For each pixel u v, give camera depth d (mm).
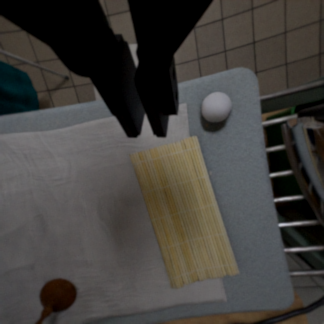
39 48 1154
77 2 79
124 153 321
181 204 320
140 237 341
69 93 1180
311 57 1100
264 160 315
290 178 844
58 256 351
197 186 315
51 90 1182
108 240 344
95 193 333
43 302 348
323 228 899
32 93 945
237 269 330
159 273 348
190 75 1134
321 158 271
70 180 332
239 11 1084
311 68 1107
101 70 82
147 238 341
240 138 310
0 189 338
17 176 334
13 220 345
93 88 1169
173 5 62
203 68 1126
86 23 77
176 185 315
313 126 266
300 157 294
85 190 333
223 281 345
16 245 351
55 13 63
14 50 1162
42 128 322
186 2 61
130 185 328
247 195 323
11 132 325
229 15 1087
